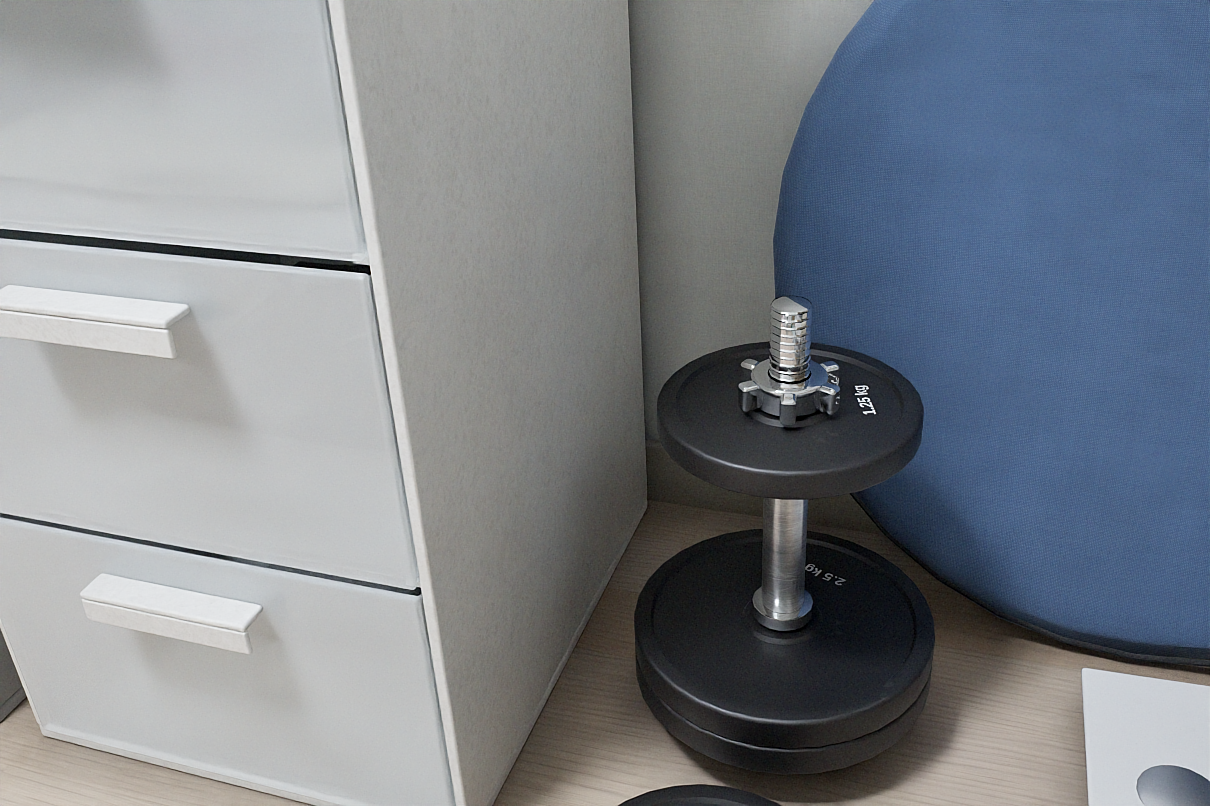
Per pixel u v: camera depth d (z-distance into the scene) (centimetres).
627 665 92.5
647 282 101.5
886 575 87.3
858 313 87.1
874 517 92.4
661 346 104.1
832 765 77.1
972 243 83.1
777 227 87.8
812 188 85.0
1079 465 85.7
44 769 86.0
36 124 73.2
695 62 91.0
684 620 84.3
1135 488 85.1
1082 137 78.6
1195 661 88.0
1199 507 84.3
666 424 73.6
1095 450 85.0
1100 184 79.2
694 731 78.5
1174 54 75.1
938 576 92.3
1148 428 83.3
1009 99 79.4
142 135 72.1
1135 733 80.5
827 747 76.3
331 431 79.2
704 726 77.7
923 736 84.6
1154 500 85.0
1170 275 79.6
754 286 98.5
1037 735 84.2
